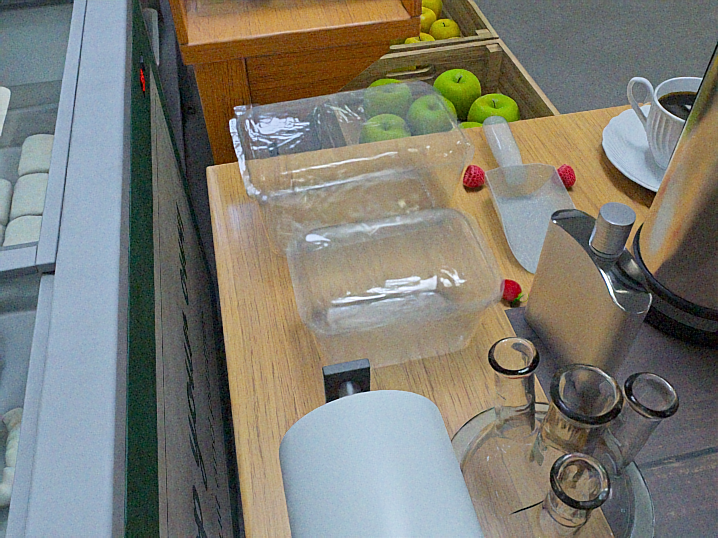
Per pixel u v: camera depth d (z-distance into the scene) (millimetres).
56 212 640
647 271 490
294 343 498
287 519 407
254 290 534
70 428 474
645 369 477
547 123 686
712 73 395
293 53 660
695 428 445
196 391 947
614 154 627
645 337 497
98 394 493
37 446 465
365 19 635
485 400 462
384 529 247
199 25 630
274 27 626
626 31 2647
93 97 766
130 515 478
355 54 676
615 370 428
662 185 465
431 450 277
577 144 661
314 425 284
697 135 412
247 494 418
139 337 620
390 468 263
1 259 598
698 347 490
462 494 273
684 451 433
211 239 1865
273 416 456
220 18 639
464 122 1120
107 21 892
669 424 447
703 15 2730
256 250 565
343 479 263
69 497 439
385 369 481
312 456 277
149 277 730
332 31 629
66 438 468
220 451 1117
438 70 1261
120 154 694
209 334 1279
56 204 648
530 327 504
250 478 425
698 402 458
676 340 495
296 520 273
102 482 446
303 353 492
